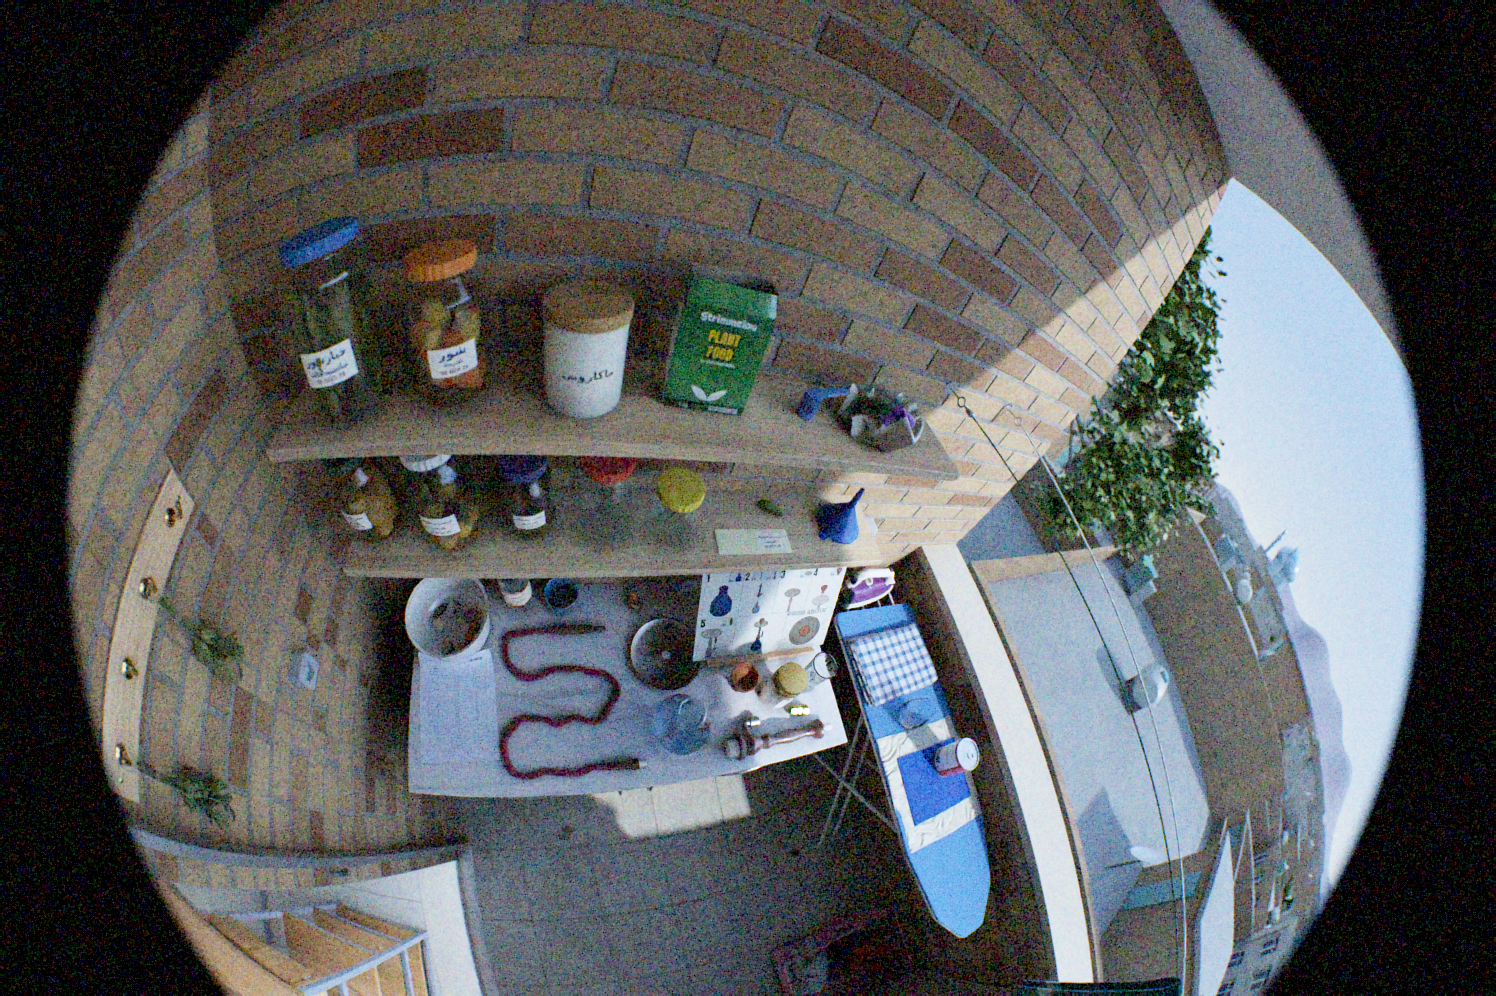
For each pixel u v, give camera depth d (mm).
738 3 222
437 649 828
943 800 1001
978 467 1098
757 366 529
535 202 371
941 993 832
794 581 1053
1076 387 884
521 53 213
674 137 355
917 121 361
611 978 957
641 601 1125
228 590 284
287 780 335
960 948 942
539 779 764
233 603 293
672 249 478
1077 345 749
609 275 485
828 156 404
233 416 282
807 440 615
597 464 602
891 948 1268
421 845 809
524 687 876
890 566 1509
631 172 378
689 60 278
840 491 1030
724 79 305
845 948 1187
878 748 1062
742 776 1669
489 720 796
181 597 163
